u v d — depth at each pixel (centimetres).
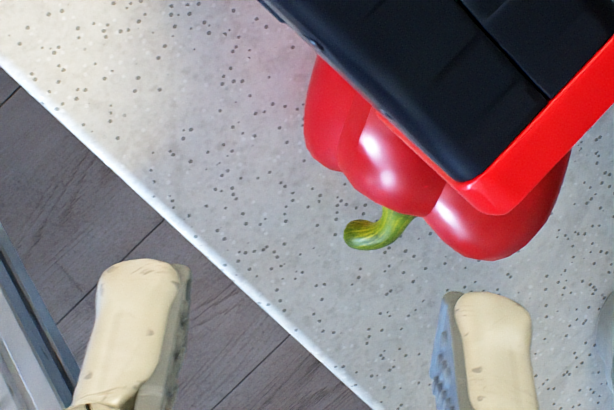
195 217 53.1
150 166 51.7
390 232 52.6
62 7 48.4
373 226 53.3
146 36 49.8
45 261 154.4
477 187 33.7
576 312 61.1
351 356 57.9
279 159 53.4
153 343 23.6
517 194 34.1
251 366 168.6
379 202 49.1
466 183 33.8
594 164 58.5
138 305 24.3
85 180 152.4
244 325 166.1
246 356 167.8
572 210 59.0
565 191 58.5
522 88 33.2
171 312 24.4
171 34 50.1
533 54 32.9
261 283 55.2
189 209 52.9
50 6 48.2
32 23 48.2
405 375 59.2
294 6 30.0
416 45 31.5
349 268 56.3
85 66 49.4
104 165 152.5
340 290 56.5
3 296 99.8
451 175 33.9
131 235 156.8
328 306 56.6
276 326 167.7
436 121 32.7
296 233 54.9
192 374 166.2
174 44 50.2
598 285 60.9
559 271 59.9
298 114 53.0
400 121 32.7
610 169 58.8
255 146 52.8
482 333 24.5
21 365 94.6
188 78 50.9
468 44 32.1
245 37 51.1
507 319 24.8
